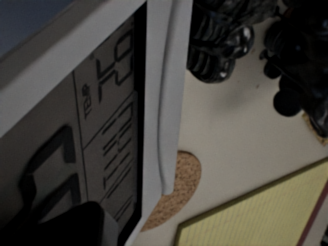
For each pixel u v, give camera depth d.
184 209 0.506
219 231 0.569
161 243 0.519
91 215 0.097
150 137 0.149
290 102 0.408
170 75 0.139
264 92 0.464
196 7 0.277
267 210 0.618
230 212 0.557
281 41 0.395
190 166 0.452
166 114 0.149
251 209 0.587
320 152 0.629
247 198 0.563
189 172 0.457
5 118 0.075
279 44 0.396
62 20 0.087
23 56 0.079
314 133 0.574
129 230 0.169
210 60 0.297
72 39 0.085
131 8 0.103
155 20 0.118
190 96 0.401
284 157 0.574
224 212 0.548
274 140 0.534
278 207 0.633
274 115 0.502
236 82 0.427
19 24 0.136
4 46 0.142
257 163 0.542
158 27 0.122
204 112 0.425
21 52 0.079
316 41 0.365
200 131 0.439
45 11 0.133
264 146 0.529
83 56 0.091
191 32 0.288
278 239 0.705
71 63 0.088
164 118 0.150
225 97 0.431
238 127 0.474
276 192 0.601
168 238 0.522
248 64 0.422
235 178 0.532
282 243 0.726
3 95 0.073
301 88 0.410
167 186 0.186
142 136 0.143
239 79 0.427
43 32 0.084
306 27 0.390
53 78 0.084
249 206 0.578
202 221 0.528
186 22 0.132
